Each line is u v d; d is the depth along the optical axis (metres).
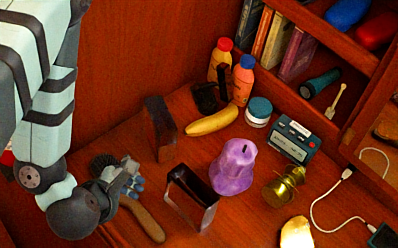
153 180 0.873
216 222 0.831
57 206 0.507
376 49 0.804
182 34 0.908
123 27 0.755
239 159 0.799
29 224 0.938
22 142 0.481
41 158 0.486
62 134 0.496
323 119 0.932
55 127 0.473
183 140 0.947
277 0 0.862
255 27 1.055
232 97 1.011
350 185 0.927
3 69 0.312
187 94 1.036
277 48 1.007
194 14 0.892
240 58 0.944
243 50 1.090
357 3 0.852
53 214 0.506
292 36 0.920
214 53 0.999
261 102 0.987
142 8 0.759
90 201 0.528
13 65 0.319
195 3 0.868
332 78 1.032
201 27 0.945
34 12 0.354
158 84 0.969
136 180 0.732
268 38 0.977
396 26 0.824
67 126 0.508
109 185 0.559
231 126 0.991
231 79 0.982
